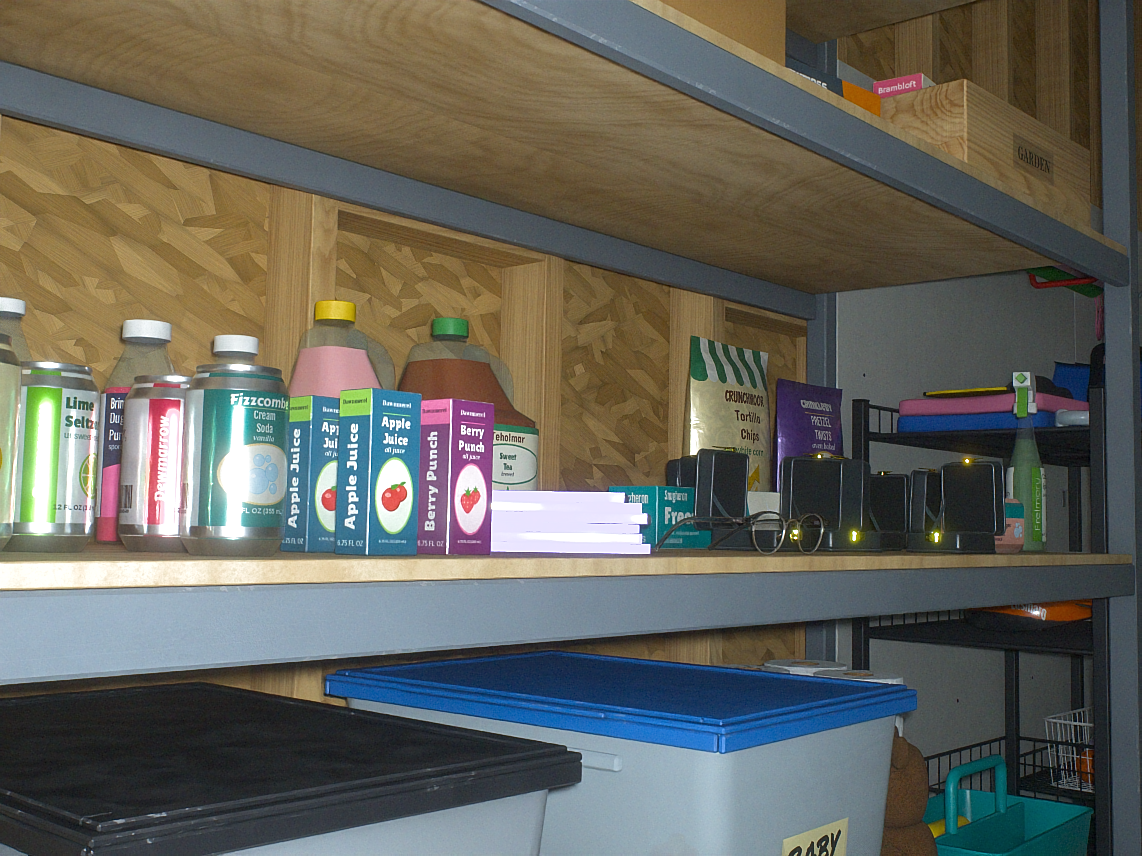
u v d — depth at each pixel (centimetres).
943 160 144.6
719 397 188.7
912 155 137.9
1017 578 154.4
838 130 126.0
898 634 233.5
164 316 144.8
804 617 117.4
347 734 101.1
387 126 135.6
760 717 114.2
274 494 81.1
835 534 152.0
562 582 92.7
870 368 248.1
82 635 65.1
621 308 207.0
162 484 86.4
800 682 142.2
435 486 96.0
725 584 108.1
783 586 115.0
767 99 116.4
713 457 149.4
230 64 118.1
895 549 171.1
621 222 176.0
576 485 196.9
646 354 211.5
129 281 141.7
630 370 208.1
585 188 158.7
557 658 163.3
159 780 81.8
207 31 110.3
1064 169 181.9
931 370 268.0
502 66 117.3
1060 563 166.0
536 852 93.0
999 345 295.0
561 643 192.8
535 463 147.6
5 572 62.7
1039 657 305.1
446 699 129.1
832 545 151.7
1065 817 182.5
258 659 72.9
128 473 87.1
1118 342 190.8
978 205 150.3
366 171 149.7
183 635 69.4
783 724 115.7
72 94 122.6
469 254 177.0
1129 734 185.5
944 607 139.2
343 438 90.9
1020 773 293.8
